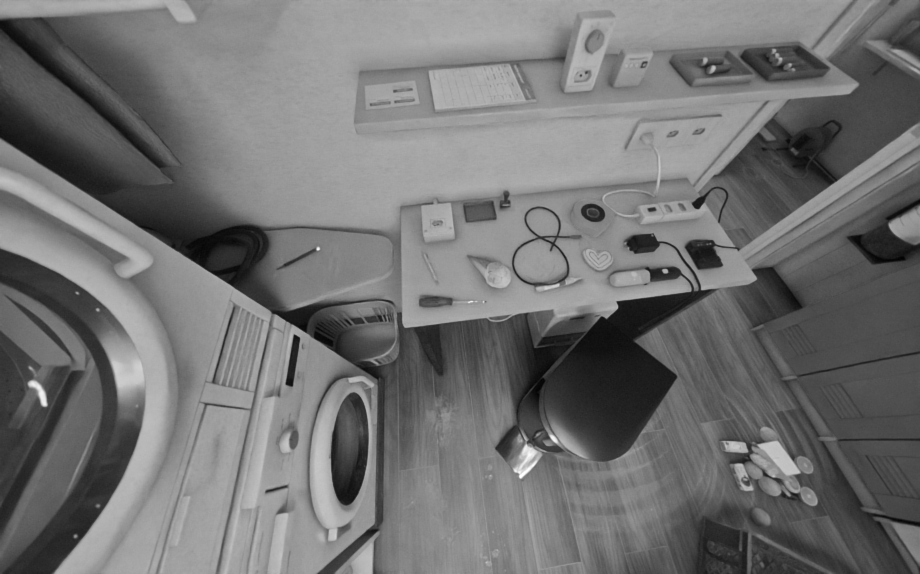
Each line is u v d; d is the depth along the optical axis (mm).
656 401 926
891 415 1188
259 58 599
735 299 1841
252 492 549
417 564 1237
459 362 1648
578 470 1401
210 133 716
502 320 1763
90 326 333
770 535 1285
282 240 940
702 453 1435
